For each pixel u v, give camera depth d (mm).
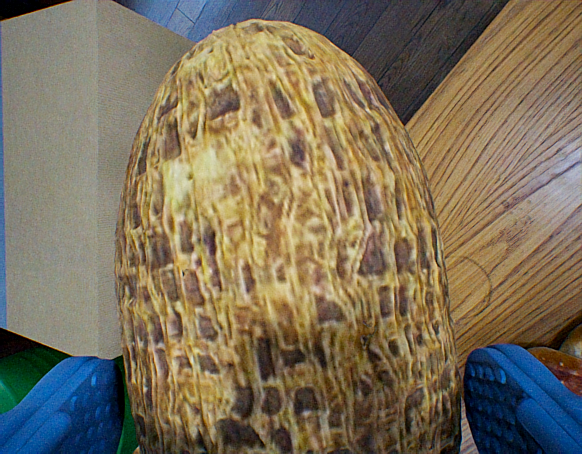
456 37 1375
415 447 77
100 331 962
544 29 374
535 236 387
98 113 913
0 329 2457
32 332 1091
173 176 81
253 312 71
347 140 81
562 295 379
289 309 72
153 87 1054
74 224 975
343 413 71
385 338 76
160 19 2023
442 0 1390
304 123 81
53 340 1045
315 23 1621
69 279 997
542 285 386
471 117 408
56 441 66
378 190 81
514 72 387
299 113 81
